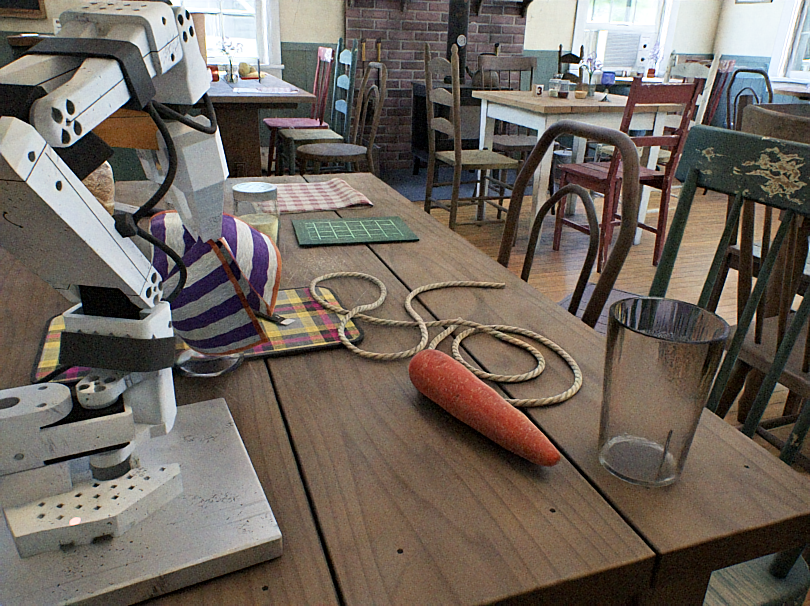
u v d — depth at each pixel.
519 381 0.586
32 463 0.366
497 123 4.676
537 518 0.420
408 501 0.431
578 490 0.448
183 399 0.539
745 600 0.743
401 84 5.032
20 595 0.330
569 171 3.177
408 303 0.732
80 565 0.349
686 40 5.819
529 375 0.586
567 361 0.620
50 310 0.695
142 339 0.377
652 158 3.368
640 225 3.287
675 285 2.982
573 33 5.414
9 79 0.315
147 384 0.404
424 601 0.356
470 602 0.357
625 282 2.996
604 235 3.023
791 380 1.262
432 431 0.508
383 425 0.513
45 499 0.374
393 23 4.839
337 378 0.580
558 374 0.601
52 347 0.606
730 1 5.720
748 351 1.357
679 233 0.963
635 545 0.401
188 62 0.402
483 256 0.916
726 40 5.797
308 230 0.991
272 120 4.473
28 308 0.698
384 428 0.509
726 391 1.472
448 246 0.954
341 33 4.786
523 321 0.711
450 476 0.457
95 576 0.342
